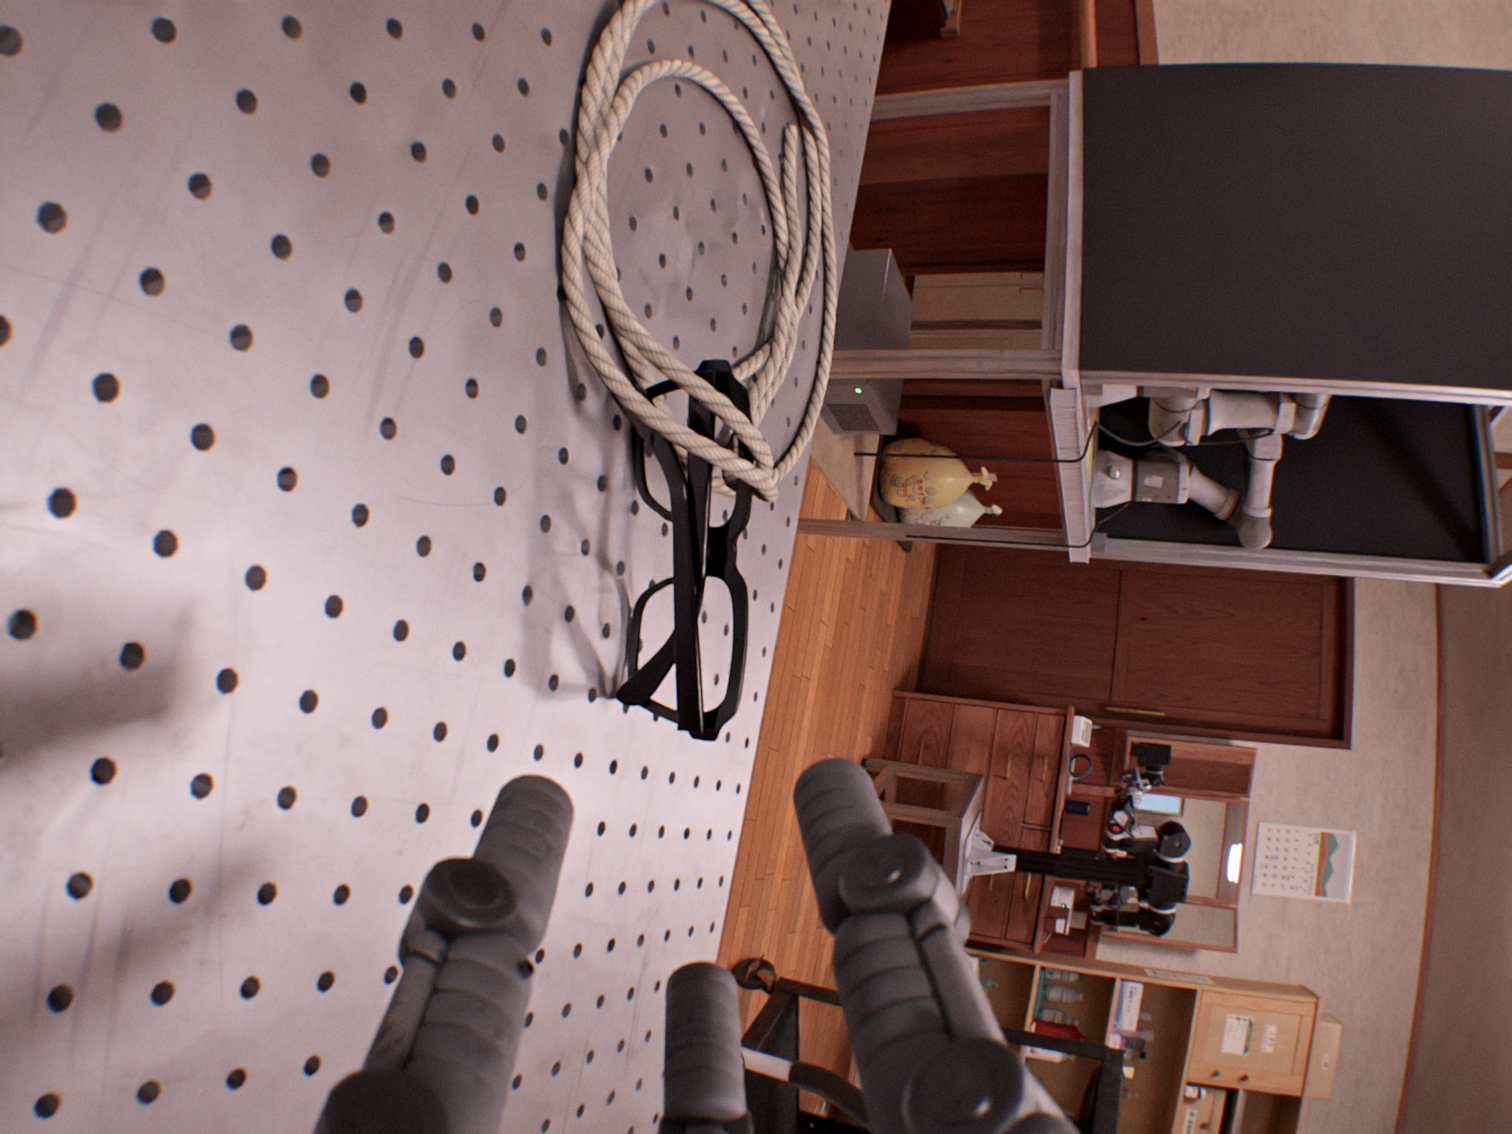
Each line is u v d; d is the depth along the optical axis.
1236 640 3.524
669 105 0.327
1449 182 1.061
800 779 0.157
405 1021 0.094
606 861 0.326
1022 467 3.318
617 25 0.274
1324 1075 2.509
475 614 0.251
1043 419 2.896
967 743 3.322
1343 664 3.239
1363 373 1.040
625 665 0.332
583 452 0.297
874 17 0.570
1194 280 1.179
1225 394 1.383
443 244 0.225
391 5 0.192
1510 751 2.319
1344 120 1.159
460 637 0.246
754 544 0.437
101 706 0.144
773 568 0.462
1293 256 1.129
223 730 0.172
